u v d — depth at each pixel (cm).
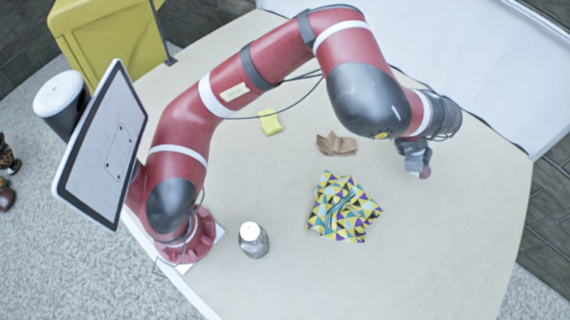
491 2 73.5
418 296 68.3
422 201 86.1
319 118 105.8
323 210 78.8
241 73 47.1
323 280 72.2
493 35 81.6
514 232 77.8
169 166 47.3
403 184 89.9
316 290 70.6
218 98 50.8
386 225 81.6
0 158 162.6
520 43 75.0
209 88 50.7
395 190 88.6
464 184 89.7
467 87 104.9
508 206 83.9
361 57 35.0
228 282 71.4
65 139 29.9
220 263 74.4
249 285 71.1
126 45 131.2
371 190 88.6
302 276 72.9
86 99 31.6
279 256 76.2
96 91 33.5
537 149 93.6
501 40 79.9
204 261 74.5
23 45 240.9
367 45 35.7
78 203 29.0
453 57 100.0
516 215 81.6
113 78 37.3
